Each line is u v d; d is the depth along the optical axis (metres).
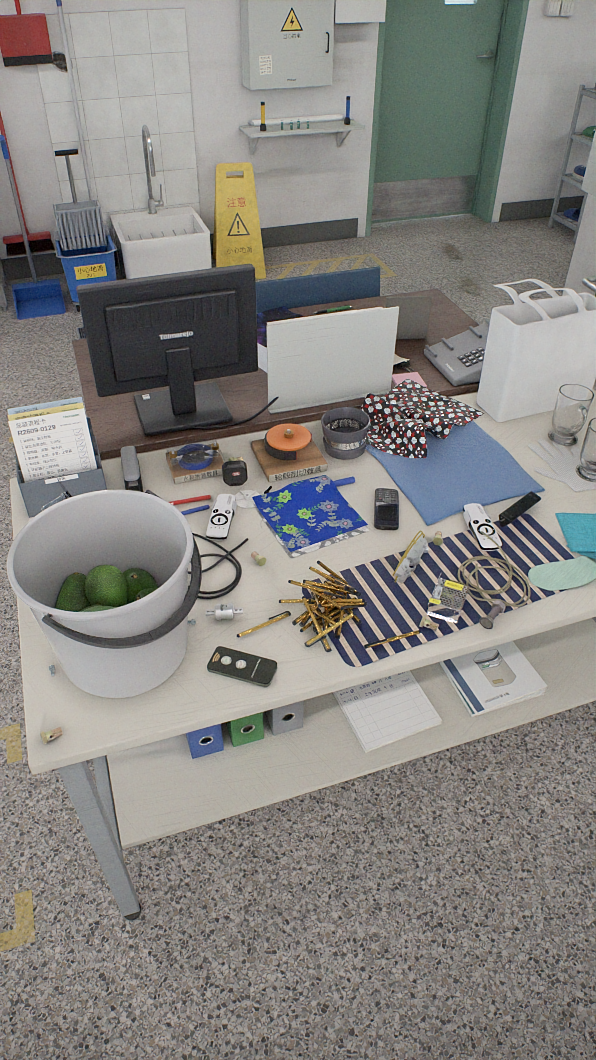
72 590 1.181
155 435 1.747
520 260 4.539
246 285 1.639
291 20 3.712
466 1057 1.422
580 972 1.539
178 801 1.602
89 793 1.229
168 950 1.571
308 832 1.777
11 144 3.809
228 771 1.658
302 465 1.608
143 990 1.511
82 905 1.640
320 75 3.934
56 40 3.568
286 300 2.318
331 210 4.631
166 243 3.917
